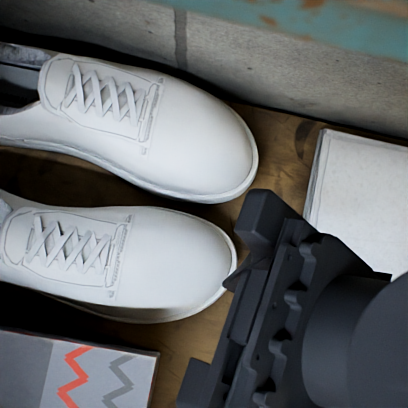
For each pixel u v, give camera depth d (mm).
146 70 592
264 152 674
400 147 671
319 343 259
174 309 594
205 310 651
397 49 117
